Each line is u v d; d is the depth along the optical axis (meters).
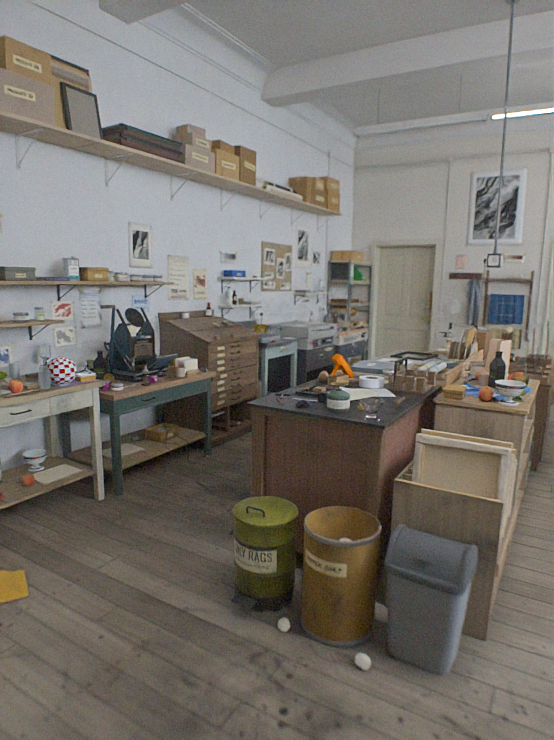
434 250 7.687
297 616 2.290
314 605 2.110
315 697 1.826
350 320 8.164
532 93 5.876
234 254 5.498
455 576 1.839
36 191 3.429
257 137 5.622
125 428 4.403
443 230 7.423
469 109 6.525
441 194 7.358
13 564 2.648
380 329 8.336
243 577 2.318
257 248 5.875
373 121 7.157
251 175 5.096
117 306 4.175
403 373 3.121
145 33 4.073
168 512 3.315
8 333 3.376
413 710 1.768
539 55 4.261
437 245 7.487
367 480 2.349
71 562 2.688
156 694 1.823
